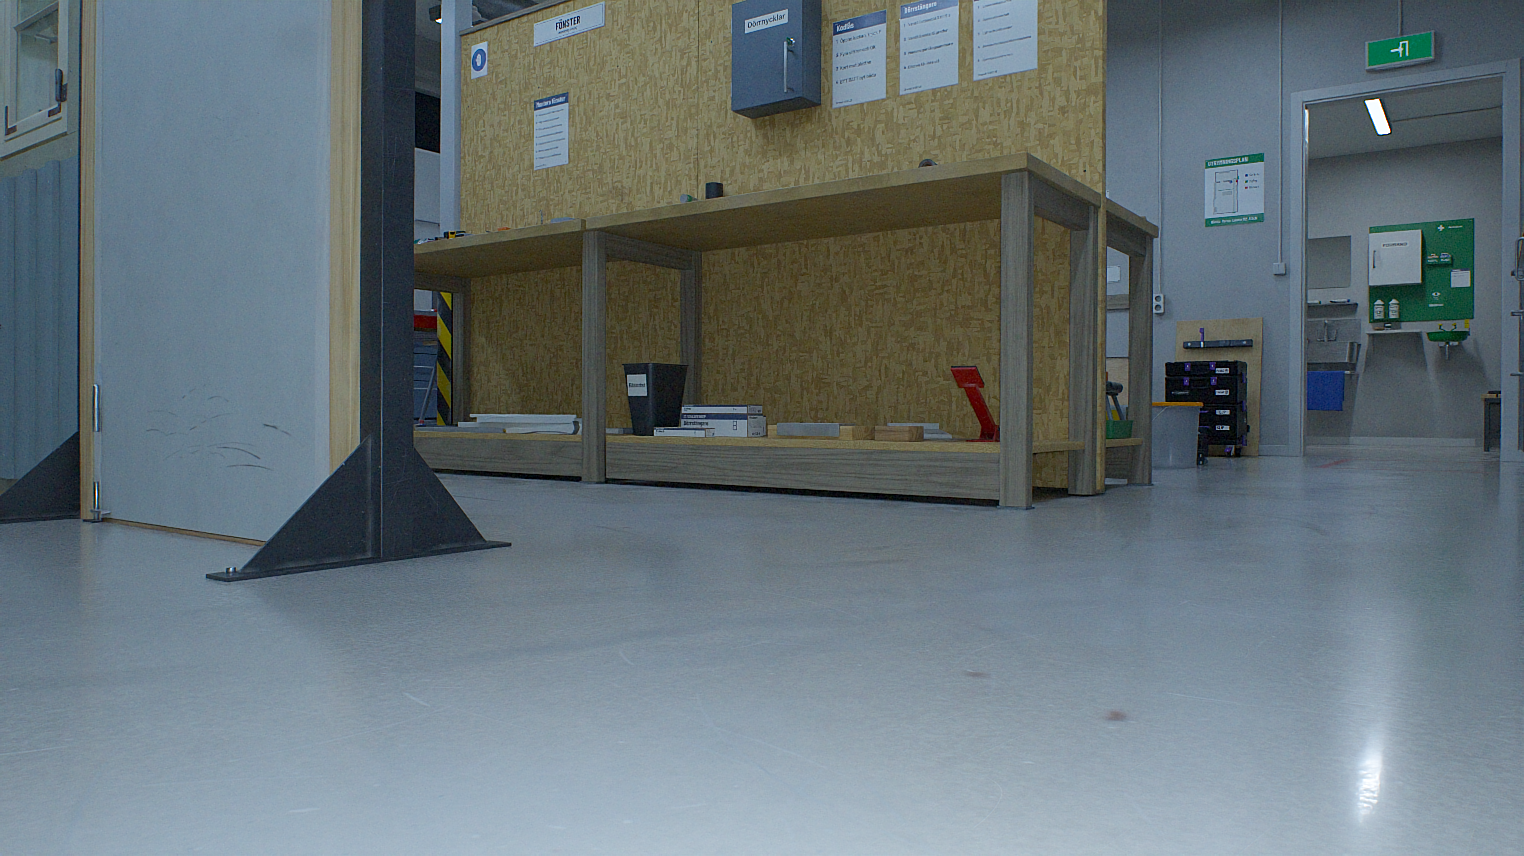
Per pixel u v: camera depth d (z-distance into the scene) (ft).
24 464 8.228
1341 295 28.928
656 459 10.739
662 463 10.691
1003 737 2.445
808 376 11.710
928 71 10.806
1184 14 21.061
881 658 3.237
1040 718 2.599
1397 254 27.672
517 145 14.559
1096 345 9.764
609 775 2.175
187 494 6.341
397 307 5.292
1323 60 19.580
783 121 11.894
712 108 12.503
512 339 14.635
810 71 11.404
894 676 3.014
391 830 1.876
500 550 5.726
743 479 10.080
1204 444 16.259
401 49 5.291
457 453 12.637
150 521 6.638
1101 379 9.793
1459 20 18.292
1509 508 8.623
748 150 12.189
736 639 3.501
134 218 6.757
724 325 12.410
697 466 10.417
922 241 10.865
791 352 11.845
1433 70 18.534
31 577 4.669
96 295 7.083
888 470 9.143
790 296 11.849
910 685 2.915
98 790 2.053
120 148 6.880
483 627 3.669
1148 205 21.514
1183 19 21.074
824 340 11.583
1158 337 21.412
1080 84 9.872
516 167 14.573
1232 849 1.809
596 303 11.146
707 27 12.543
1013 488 8.395
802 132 11.741
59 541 5.964
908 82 10.944
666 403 11.265
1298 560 5.466
